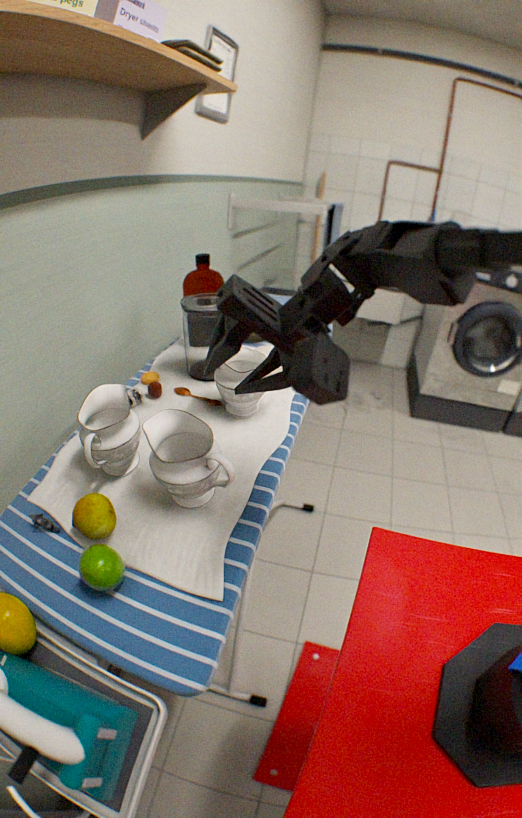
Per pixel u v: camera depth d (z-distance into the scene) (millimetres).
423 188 1930
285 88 1228
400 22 1293
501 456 1906
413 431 2020
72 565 291
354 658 283
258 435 537
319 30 1321
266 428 554
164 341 924
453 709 225
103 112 414
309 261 2319
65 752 82
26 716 83
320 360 263
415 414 2116
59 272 474
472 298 1655
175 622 275
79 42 189
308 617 1041
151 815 306
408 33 1337
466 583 367
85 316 578
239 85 850
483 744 186
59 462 407
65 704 133
